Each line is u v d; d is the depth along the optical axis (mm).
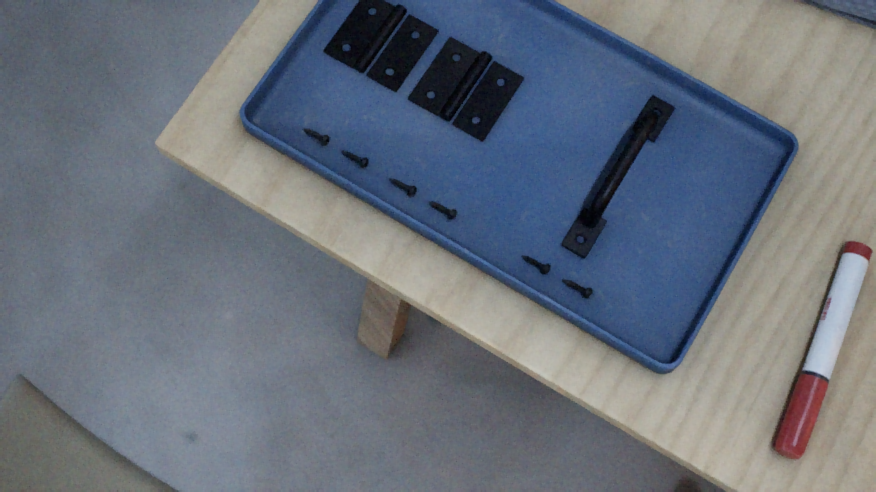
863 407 685
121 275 1472
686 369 692
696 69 750
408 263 711
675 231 715
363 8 756
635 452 1408
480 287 707
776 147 730
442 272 710
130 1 1587
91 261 1477
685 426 682
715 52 754
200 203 1500
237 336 1449
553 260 709
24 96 1545
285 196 724
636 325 697
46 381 1431
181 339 1448
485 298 705
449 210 713
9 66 1558
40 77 1553
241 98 743
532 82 744
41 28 1575
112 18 1579
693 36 757
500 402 1426
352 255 713
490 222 716
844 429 681
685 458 677
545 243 712
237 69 749
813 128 738
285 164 730
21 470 1396
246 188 725
